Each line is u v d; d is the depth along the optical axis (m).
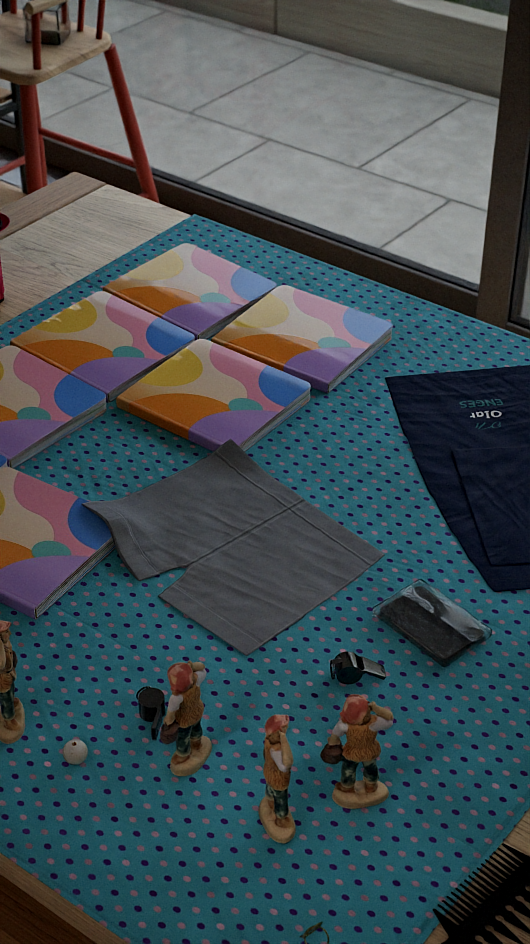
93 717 1.324
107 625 1.421
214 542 1.518
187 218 2.101
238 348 1.793
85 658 1.384
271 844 1.211
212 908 1.160
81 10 3.160
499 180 2.951
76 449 1.651
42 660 1.382
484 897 1.170
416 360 1.803
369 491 1.592
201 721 1.321
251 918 1.153
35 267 1.987
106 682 1.359
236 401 1.696
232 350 1.799
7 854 1.201
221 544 1.516
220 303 1.873
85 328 1.822
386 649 1.396
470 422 1.694
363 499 1.581
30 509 1.532
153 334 1.811
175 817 1.233
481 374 1.775
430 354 1.814
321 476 1.614
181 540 1.521
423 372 1.782
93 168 3.801
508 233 3.002
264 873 1.188
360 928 1.146
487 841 1.215
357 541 1.521
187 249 1.985
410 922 1.151
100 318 1.841
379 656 1.389
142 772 1.272
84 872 1.187
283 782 1.181
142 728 1.313
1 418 1.667
